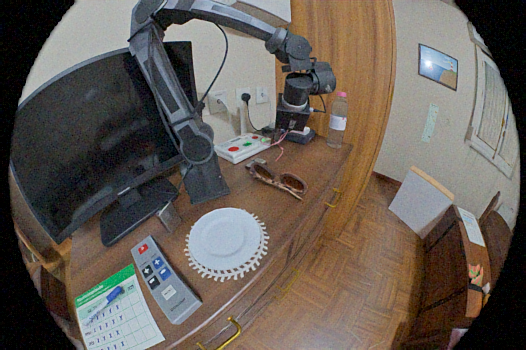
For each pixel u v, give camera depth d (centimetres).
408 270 62.5
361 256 84.1
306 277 78.2
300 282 75.8
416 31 46.8
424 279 49.9
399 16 48.7
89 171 15.7
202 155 25.1
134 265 16.4
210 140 24.2
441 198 62.0
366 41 33.1
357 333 40.4
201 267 18.3
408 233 88.9
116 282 12.4
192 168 27.3
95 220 22.2
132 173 24.6
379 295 56.5
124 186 23.5
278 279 35.1
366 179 61.4
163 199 29.3
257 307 33.4
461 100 45.5
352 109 52.2
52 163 7.4
